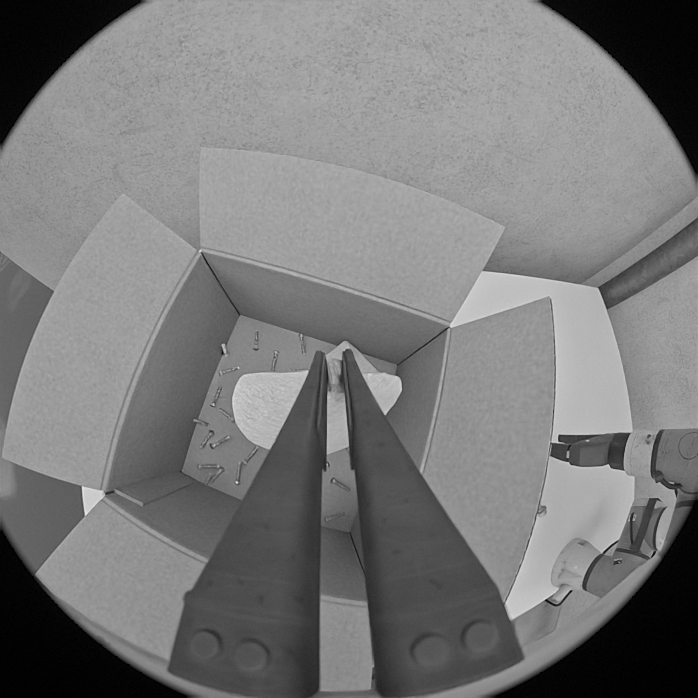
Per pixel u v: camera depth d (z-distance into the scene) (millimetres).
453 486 155
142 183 330
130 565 104
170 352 236
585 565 225
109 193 322
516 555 89
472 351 198
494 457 138
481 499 131
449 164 361
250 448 331
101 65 110
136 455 199
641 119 133
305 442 54
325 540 259
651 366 429
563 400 414
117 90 157
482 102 238
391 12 133
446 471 168
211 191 191
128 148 254
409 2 117
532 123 247
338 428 134
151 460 228
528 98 208
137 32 95
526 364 146
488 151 321
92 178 274
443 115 272
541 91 189
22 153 141
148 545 128
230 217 206
